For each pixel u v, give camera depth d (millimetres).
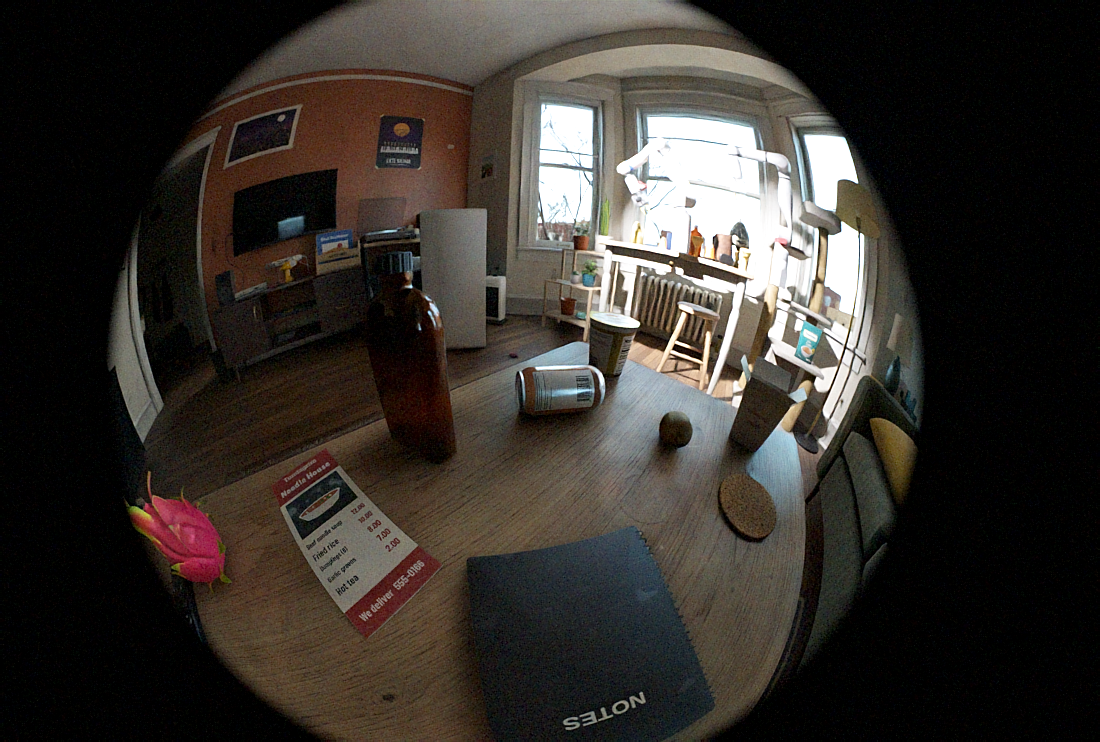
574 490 240
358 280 1585
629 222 1912
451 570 162
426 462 265
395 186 1754
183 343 1513
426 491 231
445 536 189
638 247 1172
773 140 536
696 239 979
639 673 71
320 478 217
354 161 1364
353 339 1808
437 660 92
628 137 1494
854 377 475
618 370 436
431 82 1253
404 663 84
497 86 1400
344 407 1033
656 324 1941
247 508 148
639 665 77
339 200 1470
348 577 134
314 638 73
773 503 173
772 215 939
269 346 1231
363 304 1688
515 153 1710
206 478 441
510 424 331
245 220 883
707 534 173
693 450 282
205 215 538
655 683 58
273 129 608
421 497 223
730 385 1357
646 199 1152
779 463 231
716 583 125
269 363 1404
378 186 1647
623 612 119
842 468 277
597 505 223
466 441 299
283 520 158
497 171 1894
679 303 1296
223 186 553
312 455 245
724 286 936
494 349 1666
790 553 110
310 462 233
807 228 696
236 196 701
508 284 2330
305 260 1496
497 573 154
